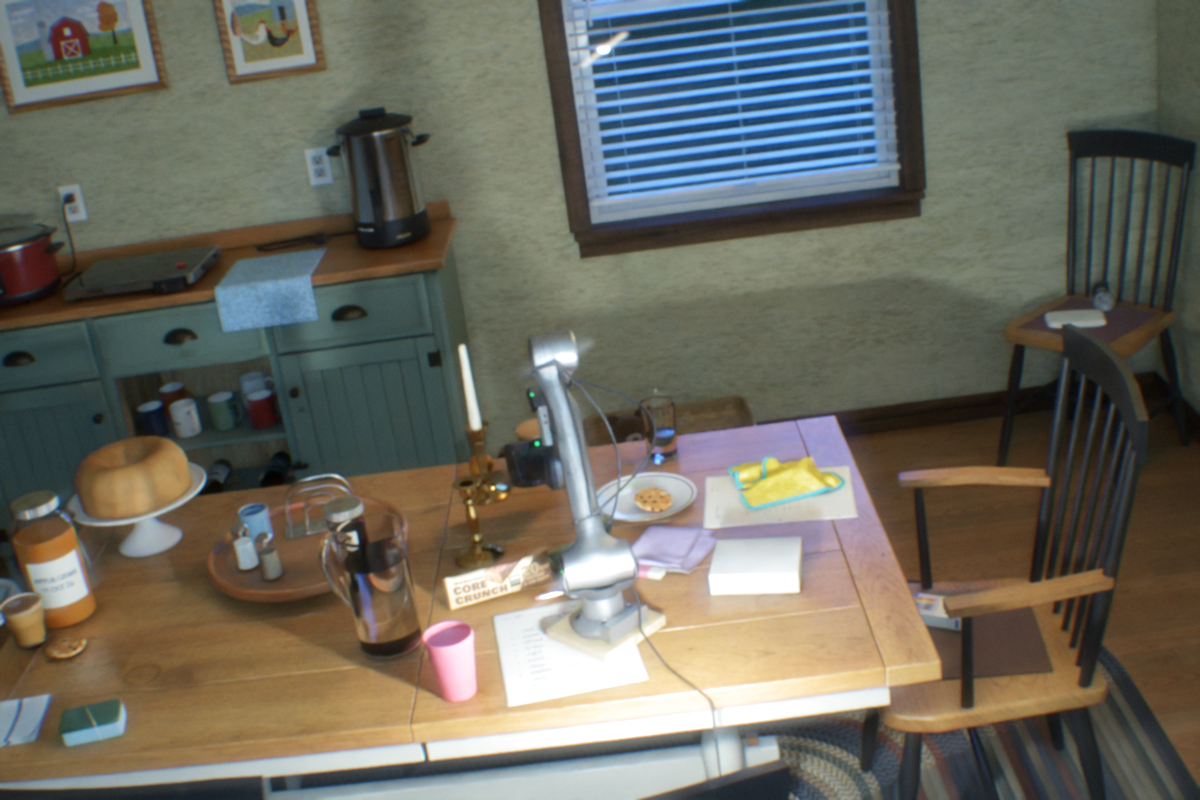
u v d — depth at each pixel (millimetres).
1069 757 2998
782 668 2123
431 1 4152
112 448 2778
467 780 2706
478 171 4347
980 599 2348
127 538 2785
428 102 4264
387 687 2211
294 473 4561
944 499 4193
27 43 4145
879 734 3171
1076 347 2616
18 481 4203
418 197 4132
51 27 4130
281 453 4568
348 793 2710
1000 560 3821
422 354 4074
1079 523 3949
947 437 4587
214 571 2567
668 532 2557
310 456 4184
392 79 4235
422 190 4163
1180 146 3991
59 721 2225
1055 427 2708
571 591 2215
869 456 4532
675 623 2283
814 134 4363
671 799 1544
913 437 4621
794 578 2311
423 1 4151
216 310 4008
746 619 2267
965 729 3144
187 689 2274
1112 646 3369
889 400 4664
